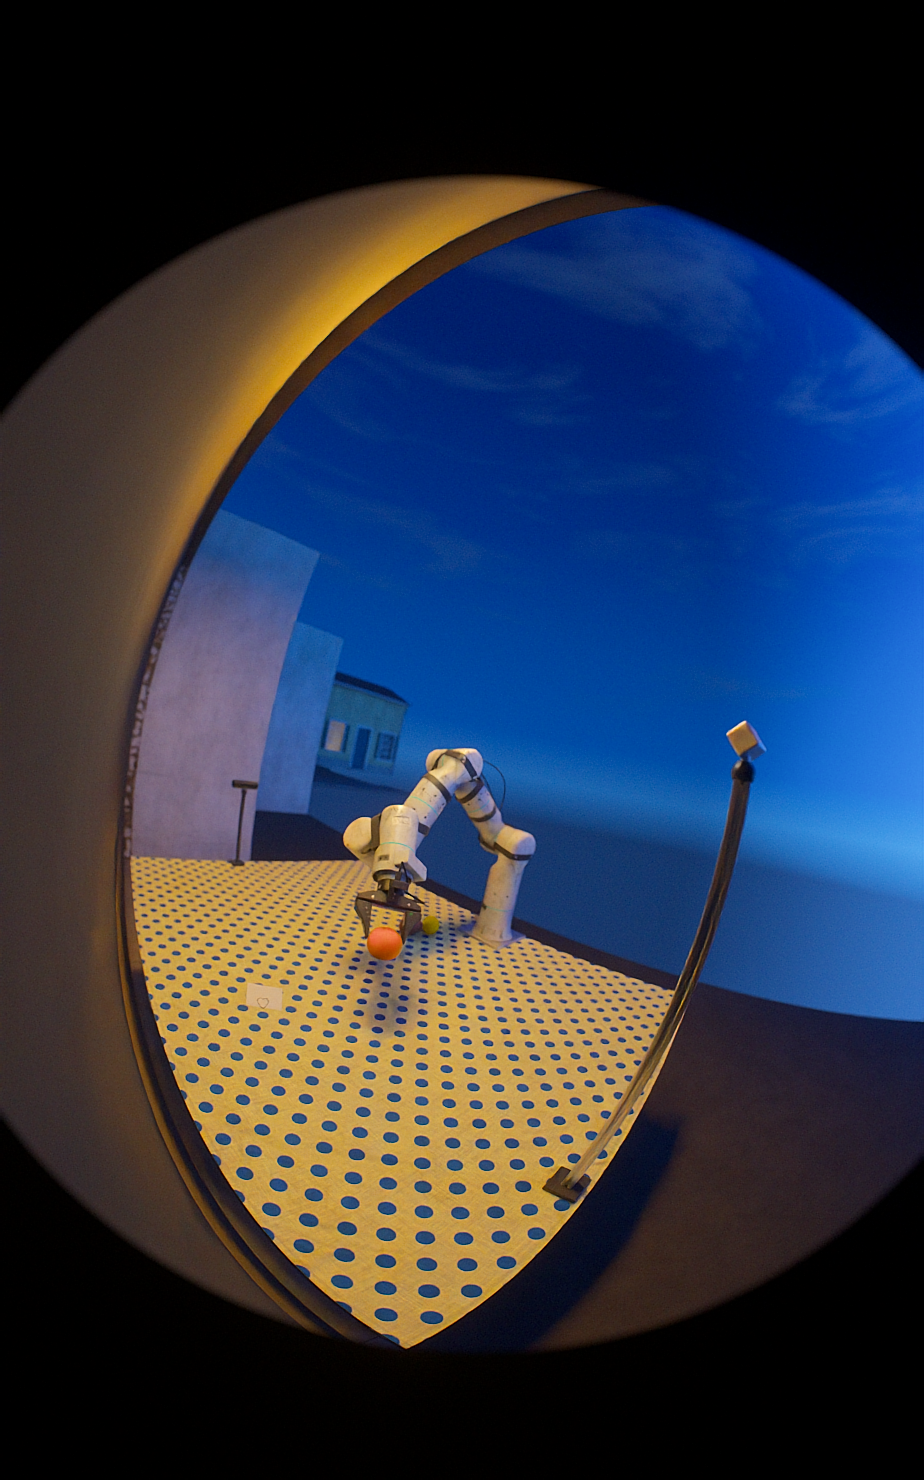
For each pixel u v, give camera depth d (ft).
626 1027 2.685
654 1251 1.002
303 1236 0.469
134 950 4.425
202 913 3.031
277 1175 0.783
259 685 10.643
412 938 4.004
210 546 8.226
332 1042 1.983
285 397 2.731
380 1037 2.185
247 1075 1.389
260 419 3.058
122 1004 1.244
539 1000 3.098
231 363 0.327
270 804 19.741
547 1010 2.932
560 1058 2.233
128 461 0.236
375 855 2.802
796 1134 2.119
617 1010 2.985
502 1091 1.825
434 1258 0.511
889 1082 1.933
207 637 8.971
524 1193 0.974
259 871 4.703
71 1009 0.287
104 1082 0.294
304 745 21.027
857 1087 2.399
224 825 10.269
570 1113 1.628
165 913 2.701
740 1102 3.376
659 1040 1.027
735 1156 2.215
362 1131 1.277
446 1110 1.586
